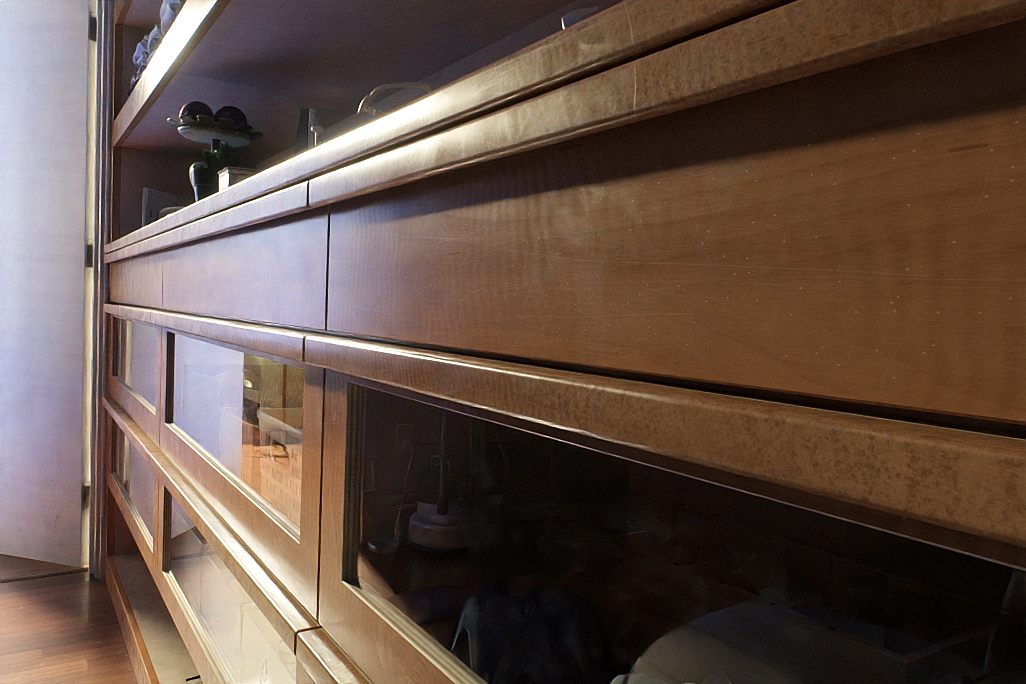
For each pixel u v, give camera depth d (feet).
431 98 1.728
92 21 8.254
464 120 1.642
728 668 1.903
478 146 1.551
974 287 0.817
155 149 8.074
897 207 0.889
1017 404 0.781
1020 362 0.779
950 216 0.838
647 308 1.237
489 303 1.648
